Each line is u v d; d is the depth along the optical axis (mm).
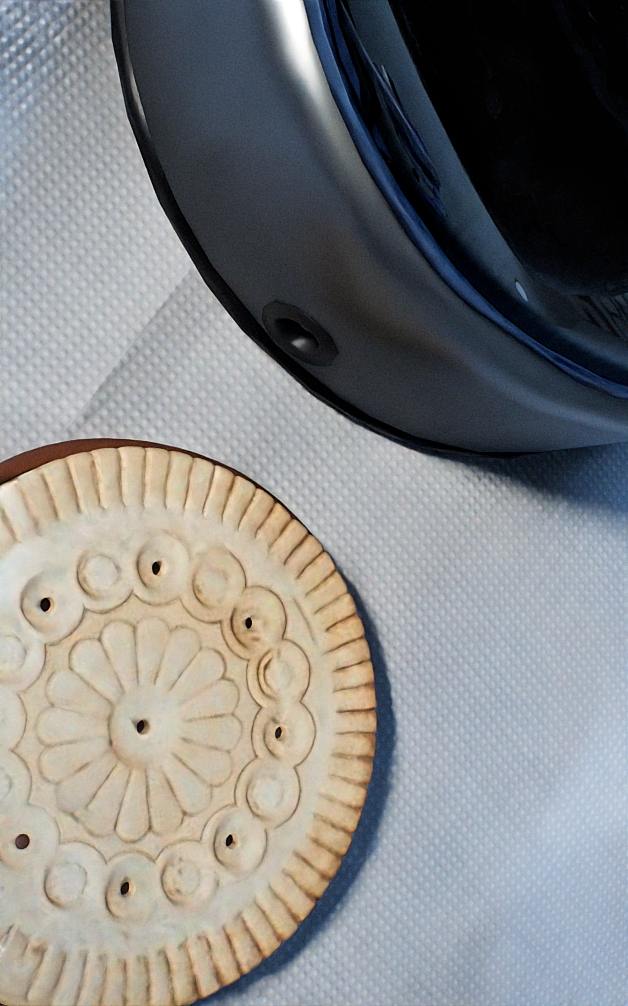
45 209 160
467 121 143
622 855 202
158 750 155
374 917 180
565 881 197
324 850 165
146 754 154
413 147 140
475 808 189
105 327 163
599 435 166
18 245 158
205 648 158
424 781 185
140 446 158
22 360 158
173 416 167
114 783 152
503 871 191
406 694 184
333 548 178
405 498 185
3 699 146
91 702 151
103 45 164
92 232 163
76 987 148
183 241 166
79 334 161
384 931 180
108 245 164
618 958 201
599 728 201
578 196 151
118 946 152
